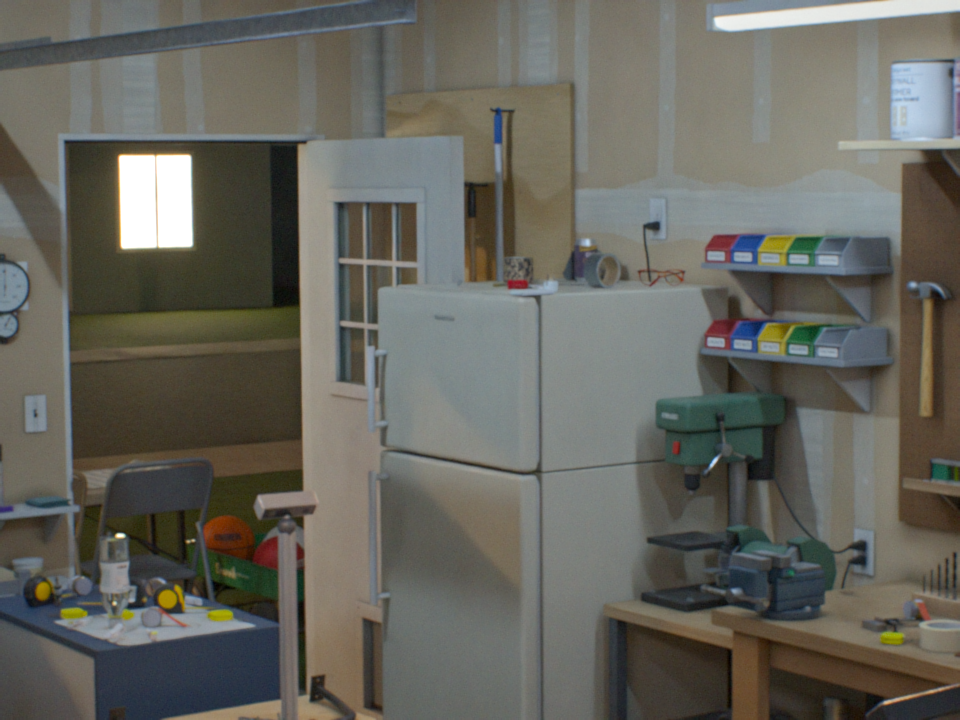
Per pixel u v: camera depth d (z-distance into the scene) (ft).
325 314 23.762
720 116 19.737
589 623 18.932
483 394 18.812
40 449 22.407
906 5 15.562
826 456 18.844
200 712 15.830
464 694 19.321
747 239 18.985
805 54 18.778
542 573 18.626
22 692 16.612
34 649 16.369
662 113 20.412
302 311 24.549
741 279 19.085
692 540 18.736
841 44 18.410
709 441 18.661
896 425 18.129
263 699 16.120
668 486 19.332
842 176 18.490
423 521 19.718
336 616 23.921
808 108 18.785
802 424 19.071
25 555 22.391
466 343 18.984
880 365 18.244
